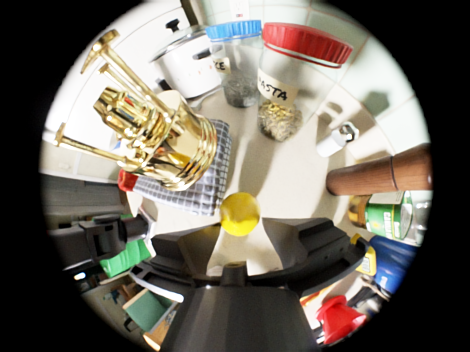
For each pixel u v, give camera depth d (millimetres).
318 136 165
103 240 62
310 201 149
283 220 69
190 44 86
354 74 51
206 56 112
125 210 1352
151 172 54
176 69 126
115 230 90
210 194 114
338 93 94
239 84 172
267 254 145
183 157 66
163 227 183
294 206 153
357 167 81
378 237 79
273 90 79
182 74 142
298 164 164
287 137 156
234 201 100
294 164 165
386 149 62
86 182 595
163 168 58
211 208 114
